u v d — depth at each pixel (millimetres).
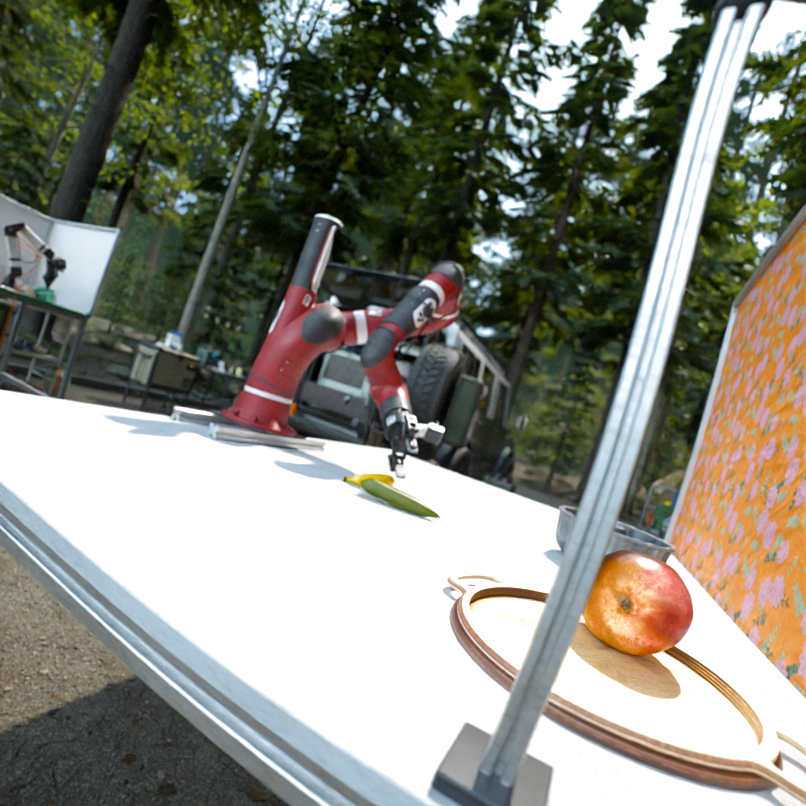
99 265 3299
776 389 1017
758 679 549
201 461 802
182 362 5713
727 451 1314
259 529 565
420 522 907
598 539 235
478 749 257
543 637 238
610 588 494
